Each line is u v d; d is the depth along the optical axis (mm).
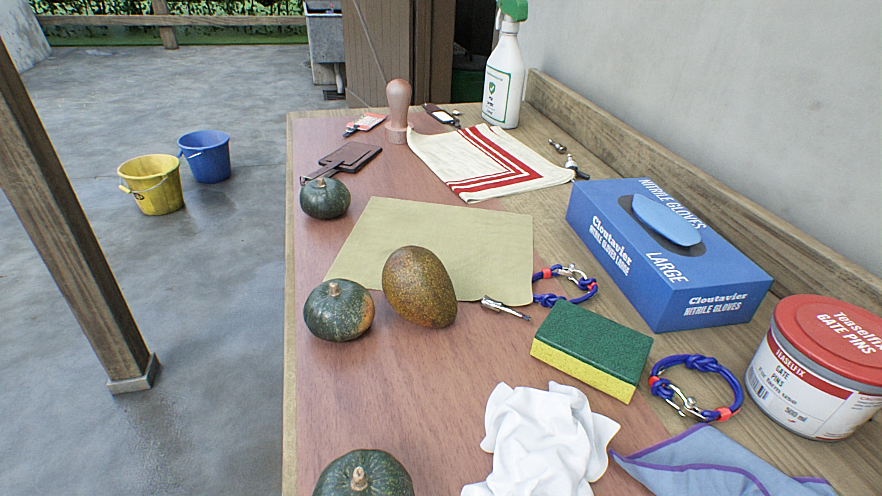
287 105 3649
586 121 912
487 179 786
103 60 4488
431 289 461
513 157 867
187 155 2441
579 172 810
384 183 769
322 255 599
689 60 701
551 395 374
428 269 464
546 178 800
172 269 1931
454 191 747
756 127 608
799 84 549
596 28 912
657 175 738
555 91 1014
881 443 408
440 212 697
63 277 1181
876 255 493
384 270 476
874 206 490
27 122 1001
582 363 433
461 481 363
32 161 1014
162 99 3646
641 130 820
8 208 2267
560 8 1030
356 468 309
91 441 1300
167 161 2324
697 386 450
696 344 496
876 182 486
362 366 453
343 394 425
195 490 1200
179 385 1462
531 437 360
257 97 3779
